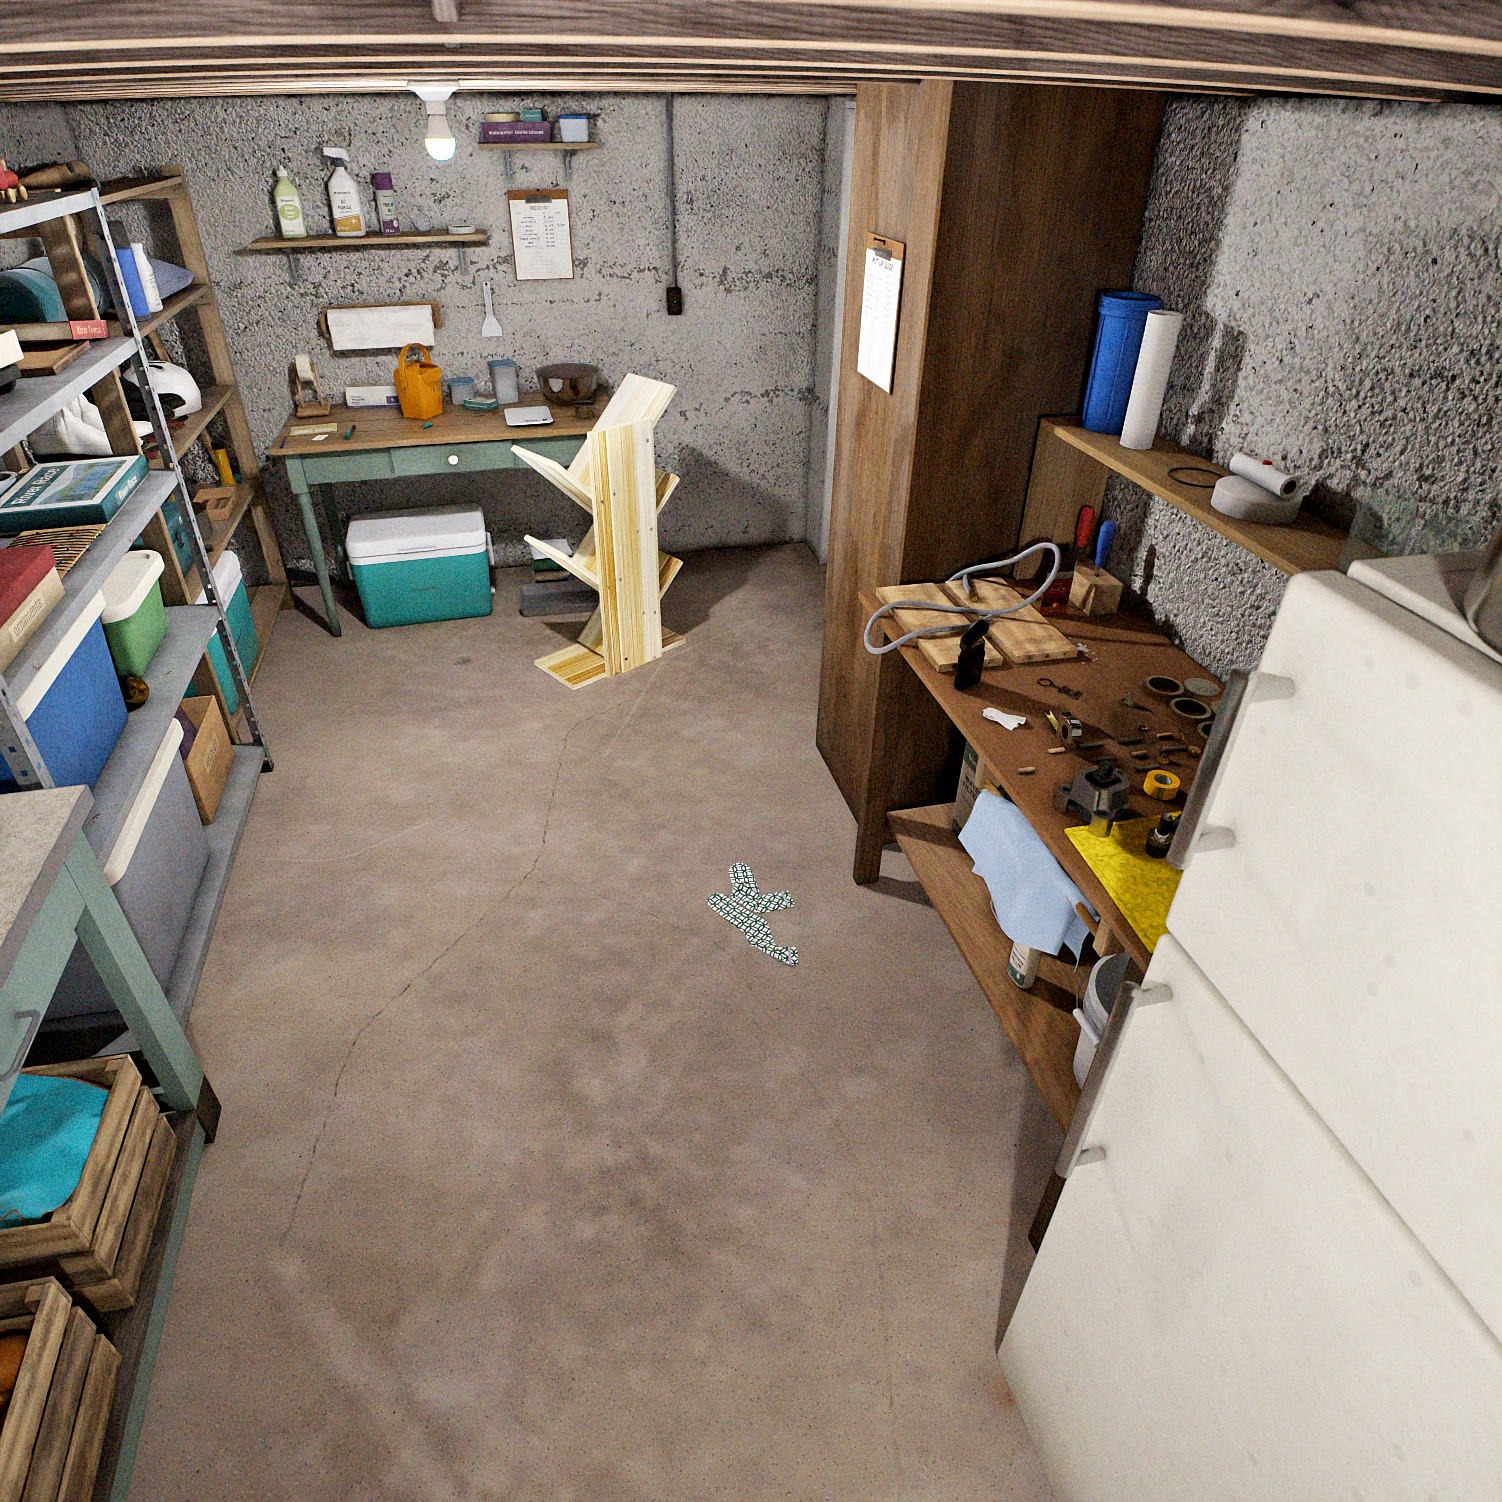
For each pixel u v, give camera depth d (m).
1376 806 0.715
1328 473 1.576
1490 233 1.244
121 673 2.327
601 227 3.669
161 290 2.913
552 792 2.967
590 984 2.332
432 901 2.562
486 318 3.739
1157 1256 1.080
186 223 3.146
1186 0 0.431
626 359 3.961
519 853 2.729
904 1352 1.643
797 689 3.496
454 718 3.307
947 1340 1.660
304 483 3.418
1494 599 0.647
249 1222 1.814
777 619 3.956
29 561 1.735
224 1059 2.127
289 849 2.727
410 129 3.340
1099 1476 1.273
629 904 2.564
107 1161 1.546
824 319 3.958
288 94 3.195
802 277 3.956
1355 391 1.506
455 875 2.648
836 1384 1.600
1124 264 1.983
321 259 3.506
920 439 2.101
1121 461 1.816
